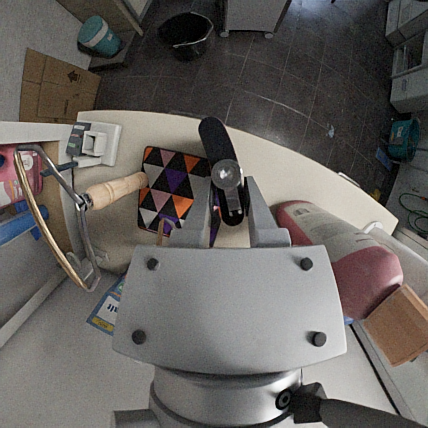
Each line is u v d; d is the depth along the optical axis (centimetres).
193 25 44.8
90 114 18.2
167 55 65.3
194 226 9.0
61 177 8.6
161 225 23.7
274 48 61.6
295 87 75.2
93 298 26.4
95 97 73.6
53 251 7.3
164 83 76.1
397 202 84.9
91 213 27.2
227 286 5.3
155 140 21.5
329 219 16.0
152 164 22.8
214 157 10.8
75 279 8.4
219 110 86.1
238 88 78.8
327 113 80.9
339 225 14.1
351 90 67.7
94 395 8.3
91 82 61.2
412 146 58.7
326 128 86.1
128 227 28.4
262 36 57.1
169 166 23.0
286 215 21.6
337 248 11.1
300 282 5.1
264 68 70.6
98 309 19.5
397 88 46.1
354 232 12.1
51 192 21.7
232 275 5.6
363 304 6.8
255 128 90.7
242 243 29.3
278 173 23.6
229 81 76.6
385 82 53.6
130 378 14.5
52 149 17.6
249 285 5.3
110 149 20.3
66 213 25.1
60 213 24.0
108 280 33.4
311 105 79.9
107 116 18.9
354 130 83.1
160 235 21.8
